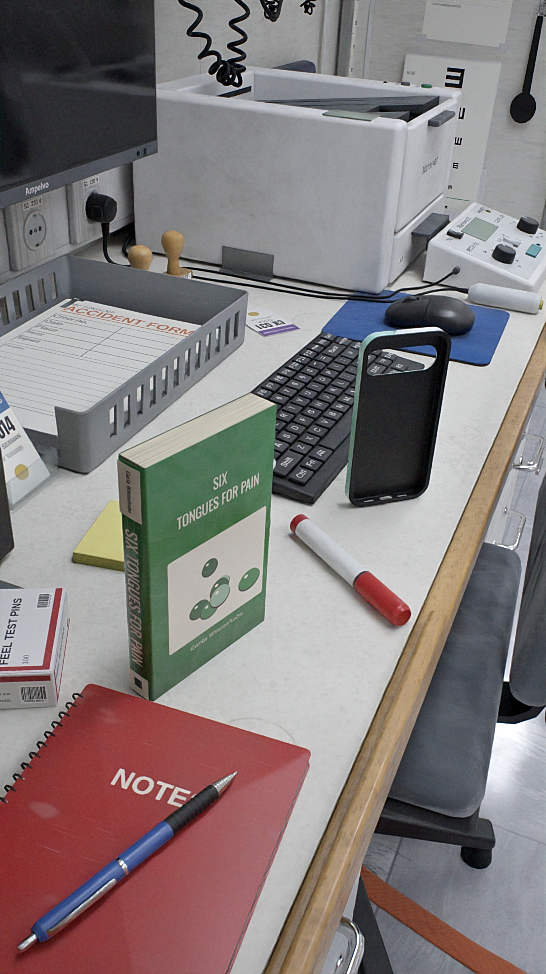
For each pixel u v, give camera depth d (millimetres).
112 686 564
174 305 1053
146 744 511
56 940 410
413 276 1278
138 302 1071
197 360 977
